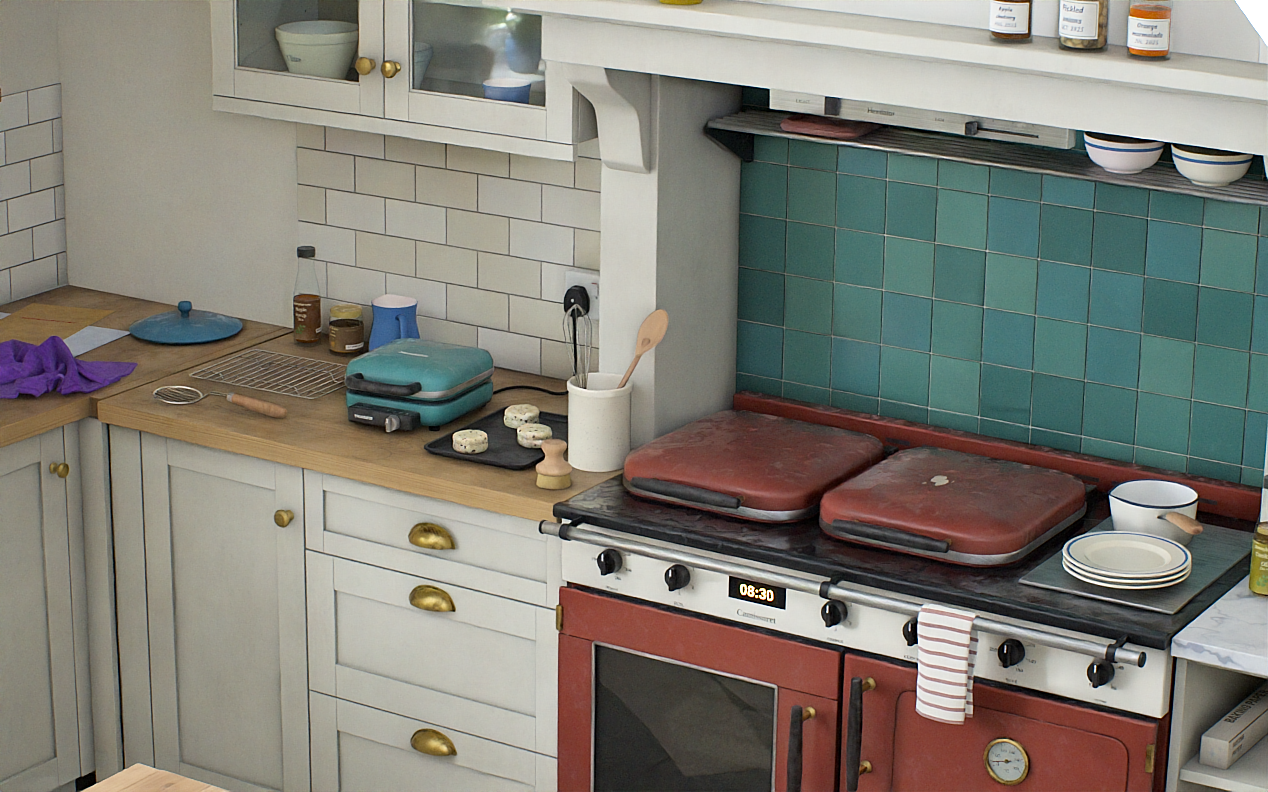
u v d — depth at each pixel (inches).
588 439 202.58
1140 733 175.71
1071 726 178.23
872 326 208.60
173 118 240.44
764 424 204.37
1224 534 190.88
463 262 227.08
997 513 186.86
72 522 221.45
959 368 205.52
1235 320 193.20
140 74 241.34
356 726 212.69
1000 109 178.71
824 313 210.50
